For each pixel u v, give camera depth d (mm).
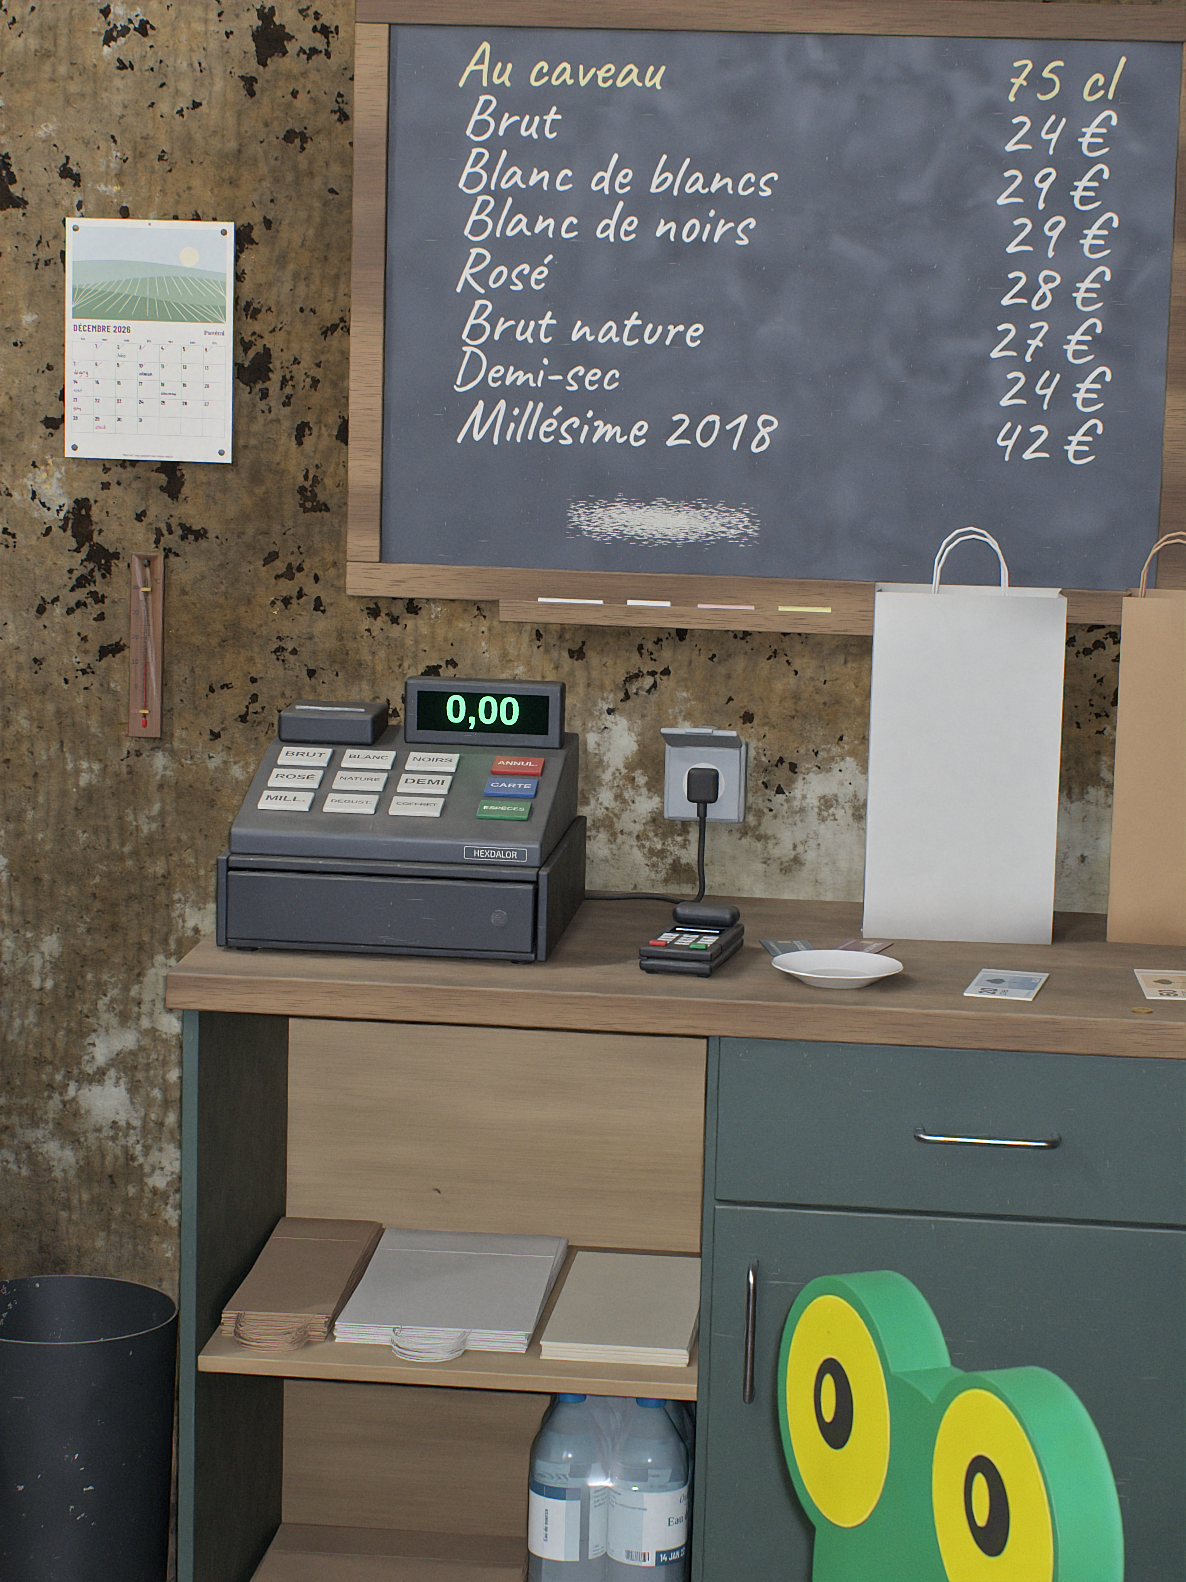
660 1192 4751
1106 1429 4172
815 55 4521
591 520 4634
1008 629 4401
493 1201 4776
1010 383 4555
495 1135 4763
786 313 4571
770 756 4665
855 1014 4113
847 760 4655
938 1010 4104
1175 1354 4151
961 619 4403
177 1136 4819
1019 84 4500
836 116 4529
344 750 4472
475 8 4543
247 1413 4611
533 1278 4547
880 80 4517
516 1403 4813
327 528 4684
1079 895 4649
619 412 4610
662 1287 4534
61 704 4754
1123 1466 4176
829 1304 2985
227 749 4739
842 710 4647
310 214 4625
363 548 4657
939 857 4448
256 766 4738
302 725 4488
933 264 4543
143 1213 4839
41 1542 4470
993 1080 4126
